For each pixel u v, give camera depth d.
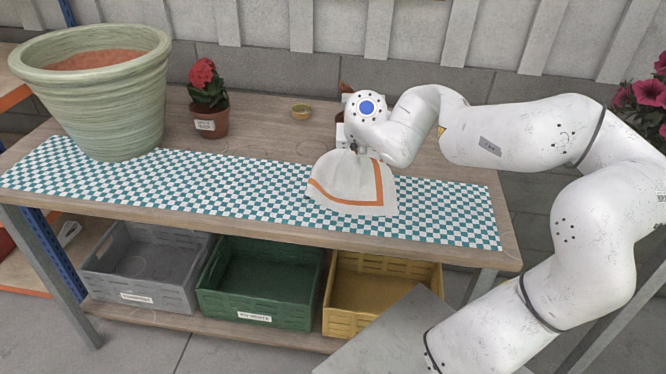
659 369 1.564
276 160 1.130
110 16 1.372
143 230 1.646
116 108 0.957
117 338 1.577
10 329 1.580
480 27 1.232
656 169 0.418
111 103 0.941
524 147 0.445
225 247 1.579
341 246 0.913
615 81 1.253
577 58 1.248
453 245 0.907
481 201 1.028
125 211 0.946
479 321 0.490
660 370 1.561
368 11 1.228
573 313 0.450
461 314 0.519
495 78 1.304
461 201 1.025
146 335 1.594
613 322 0.969
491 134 0.480
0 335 1.557
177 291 1.365
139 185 1.020
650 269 0.860
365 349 0.885
